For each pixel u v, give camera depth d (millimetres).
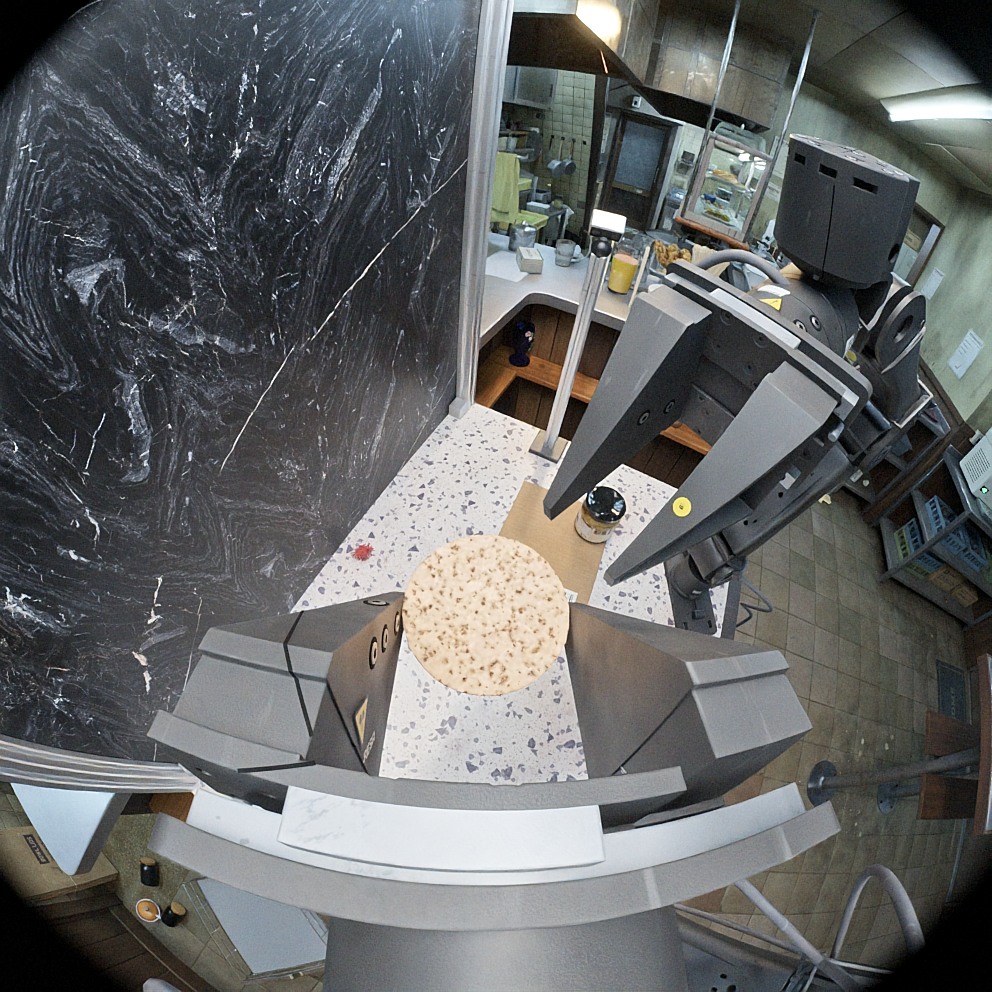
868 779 752
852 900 70
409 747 418
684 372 149
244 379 295
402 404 589
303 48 150
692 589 546
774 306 129
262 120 172
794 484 154
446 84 296
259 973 433
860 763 1006
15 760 89
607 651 100
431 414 703
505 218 1273
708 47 987
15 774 85
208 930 464
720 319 128
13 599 124
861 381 98
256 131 175
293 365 346
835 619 1487
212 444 288
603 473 167
